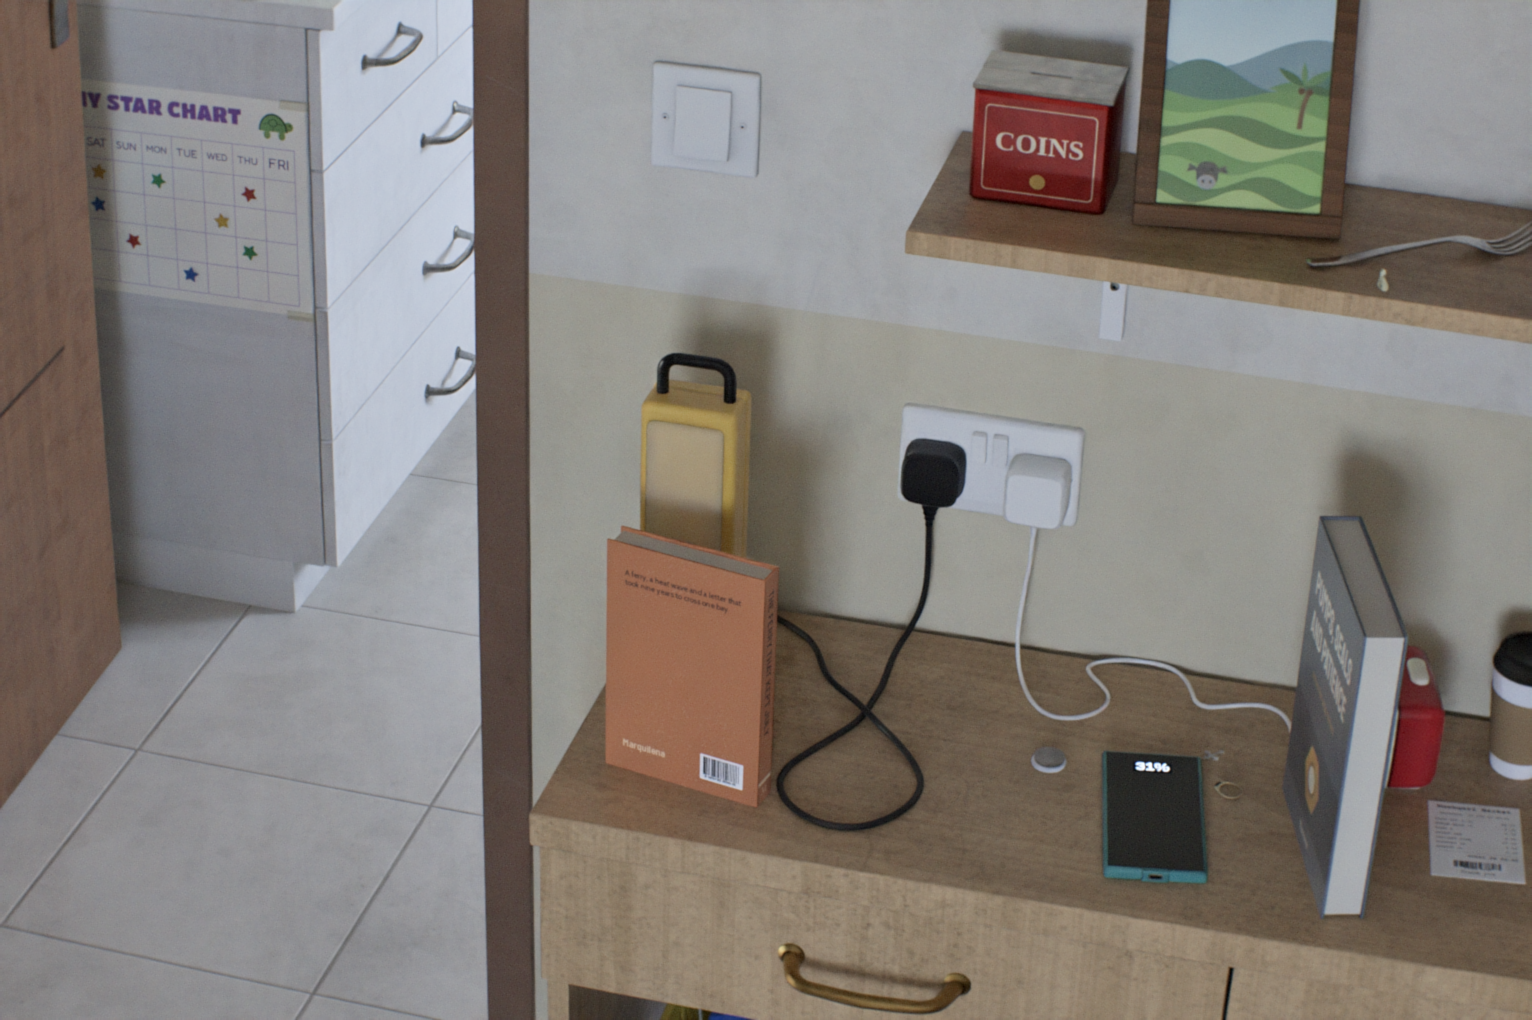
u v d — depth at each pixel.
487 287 2.552
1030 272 2.430
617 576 2.328
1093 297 2.425
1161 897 2.276
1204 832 2.335
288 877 3.753
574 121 2.471
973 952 2.328
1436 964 2.209
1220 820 2.364
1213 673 2.551
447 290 4.516
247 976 3.579
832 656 2.557
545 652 2.713
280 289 4.055
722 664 2.320
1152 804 2.364
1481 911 2.266
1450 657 2.487
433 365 4.506
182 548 4.291
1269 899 2.276
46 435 3.837
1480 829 2.358
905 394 2.507
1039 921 2.275
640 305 2.532
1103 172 2.236
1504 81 2.257
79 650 4.032
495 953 2.874
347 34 3.964
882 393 2.512
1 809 3.853
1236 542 2.491
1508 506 2.413
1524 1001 2.199
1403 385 2.390
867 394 2.516
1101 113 2.214
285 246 4.023
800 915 2.353
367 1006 3.540
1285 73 2.203
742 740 2.343
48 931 3.637
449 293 4.527
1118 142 2.274
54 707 3.972
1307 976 2.237
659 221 2.493
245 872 3.758
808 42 2.389
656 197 2.483
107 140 4.019
